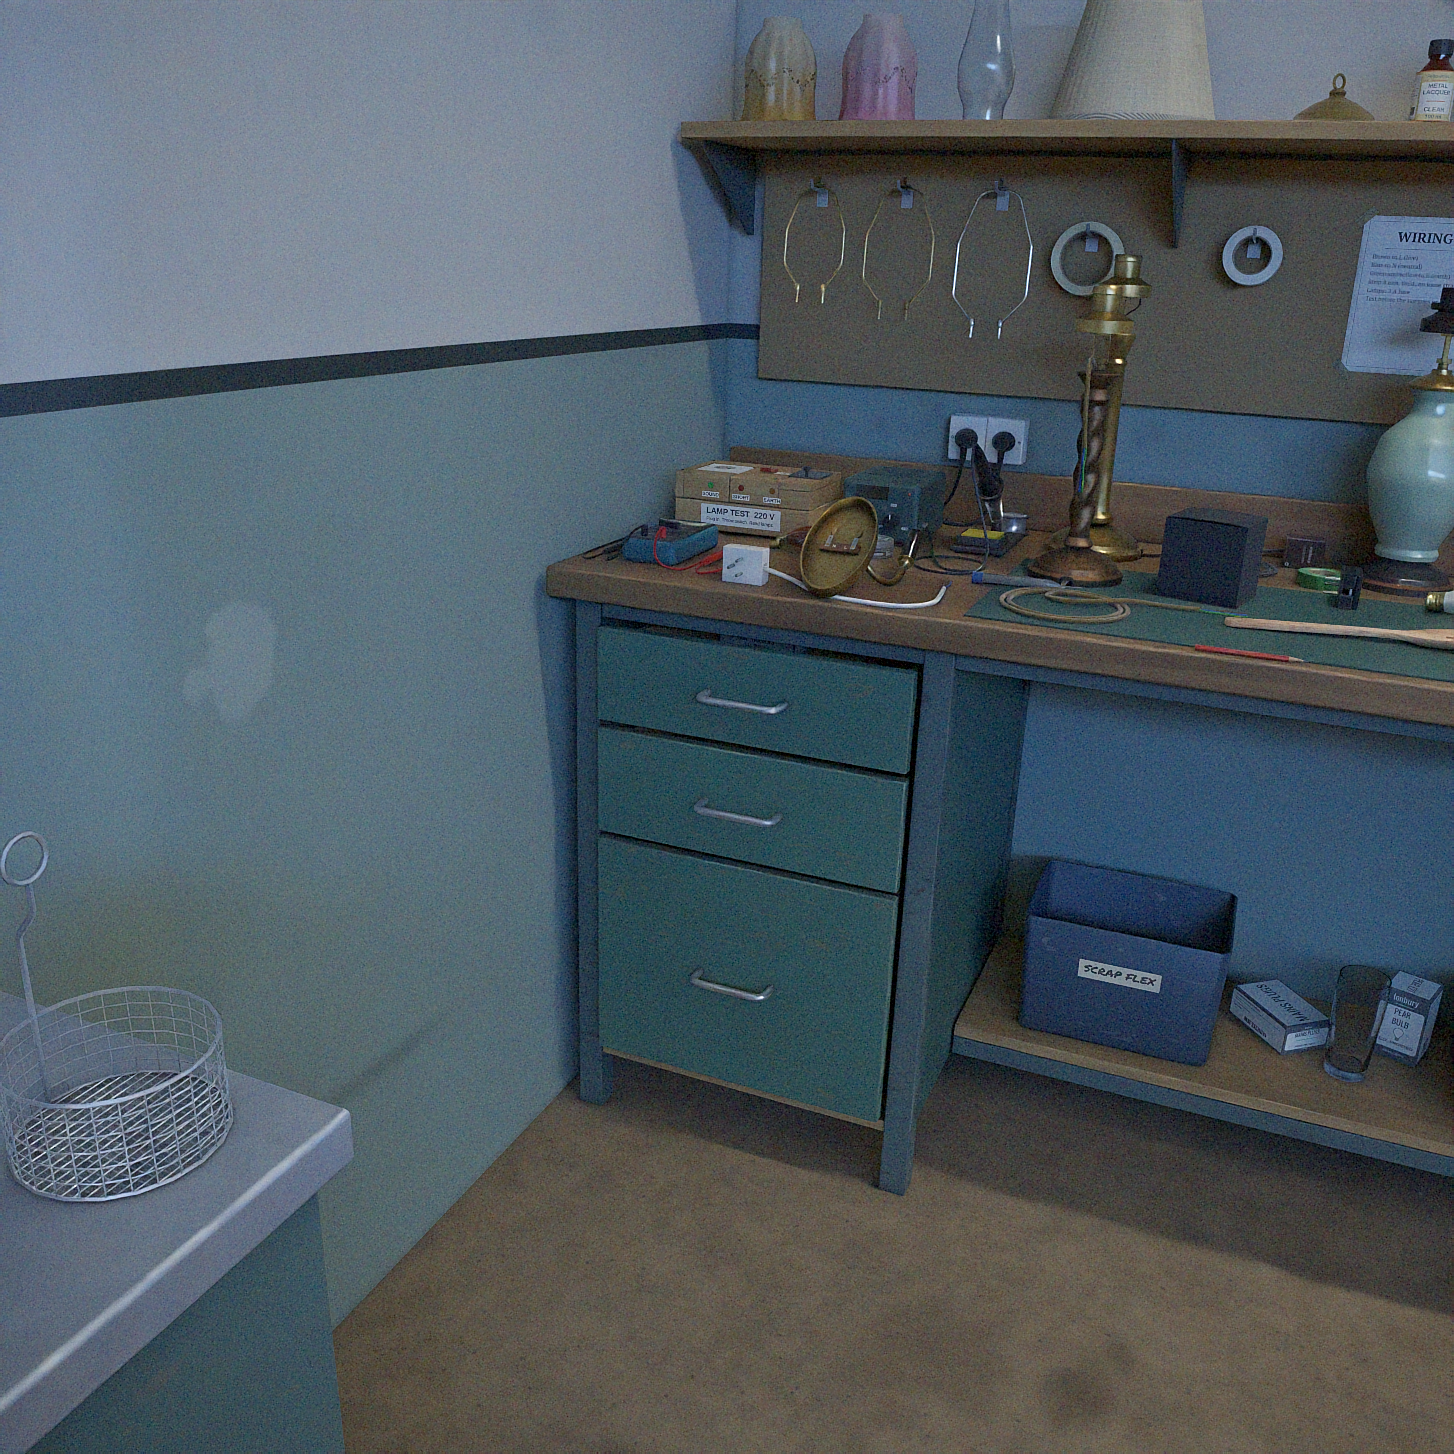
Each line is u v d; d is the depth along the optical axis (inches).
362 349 55.00
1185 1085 76.25
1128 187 75.11
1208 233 74.18
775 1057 75.02
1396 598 69.27
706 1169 77.21
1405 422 68.89
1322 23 69.72
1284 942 85.75
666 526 72.83
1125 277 71.92
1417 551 69.94
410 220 56.43
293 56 48.59
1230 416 77.54
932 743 66.18
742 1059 76.00
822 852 69.72
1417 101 64.96
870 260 82.25
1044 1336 65.70
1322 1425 60.78
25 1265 20.21
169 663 48.02
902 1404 61.49
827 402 87.16
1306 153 70.88
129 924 48.26
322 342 52.70
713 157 78.37
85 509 43.49
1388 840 81.18
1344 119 64.28
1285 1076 76.80
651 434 80.63
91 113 41.13
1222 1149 80.23
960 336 81.46
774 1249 71.08
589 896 77.88
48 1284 19.86
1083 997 78.64
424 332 58.63
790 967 72.74
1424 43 68.16
